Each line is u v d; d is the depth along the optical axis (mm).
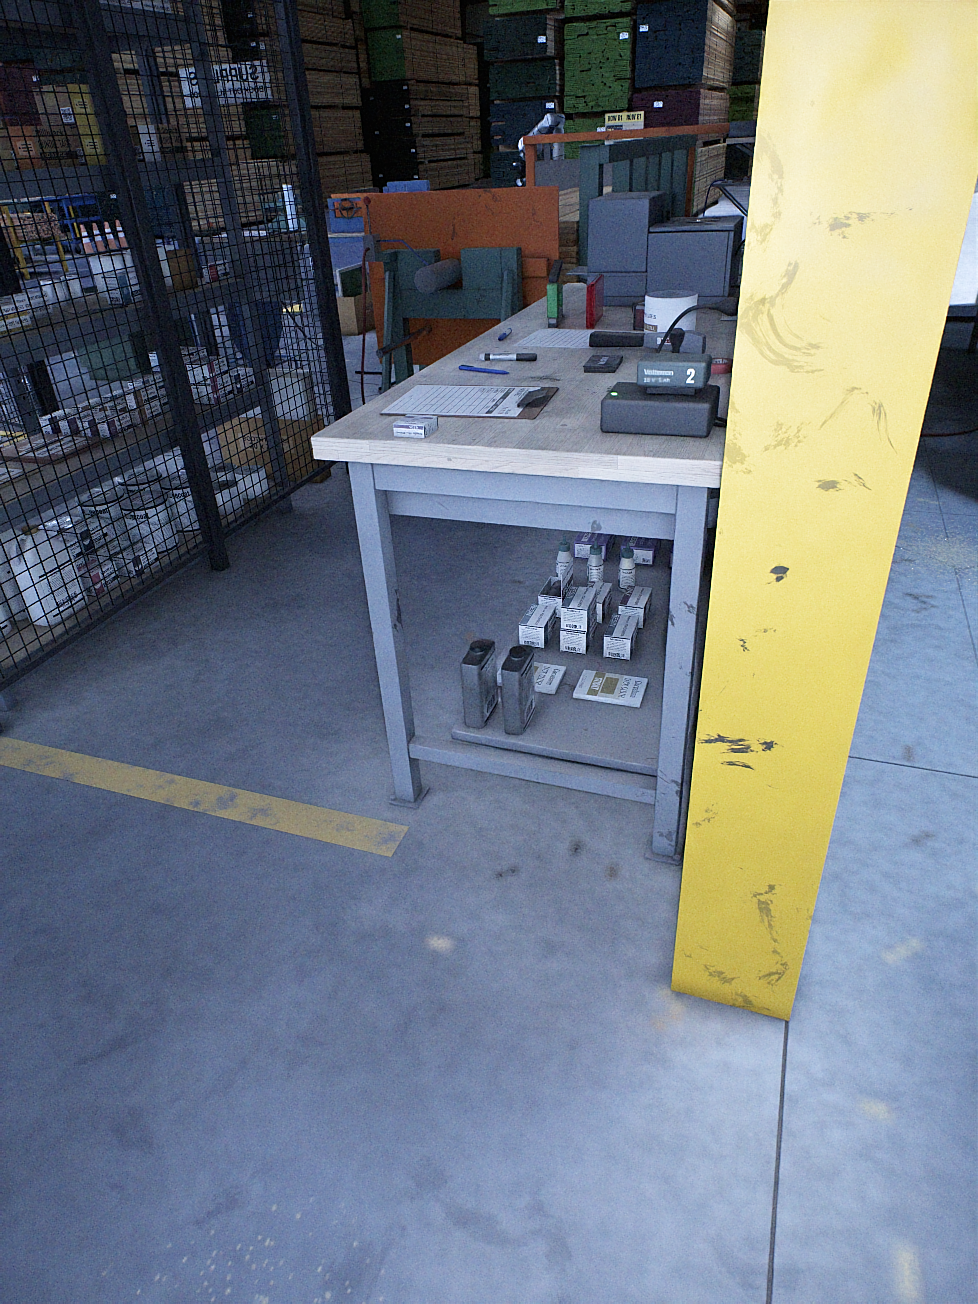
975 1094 1349
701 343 1934
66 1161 1336
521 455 1434
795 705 1151
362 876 1824
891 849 1808
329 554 3281
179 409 2876
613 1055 1439
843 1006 1495
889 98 787
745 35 20973
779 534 1036
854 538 1007
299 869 1851
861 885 1728
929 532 3160
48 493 2429
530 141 6883
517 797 2015
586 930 1668
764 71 809
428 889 1782
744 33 20877
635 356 1969
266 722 2336
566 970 1591
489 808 1987
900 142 801
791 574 1057
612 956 1612
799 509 1012
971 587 2780
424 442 1490
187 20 2736
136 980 1624
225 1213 1257
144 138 2768
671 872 1786
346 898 1773
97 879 1858
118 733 2329
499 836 1906
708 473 1339
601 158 4097
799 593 1067
